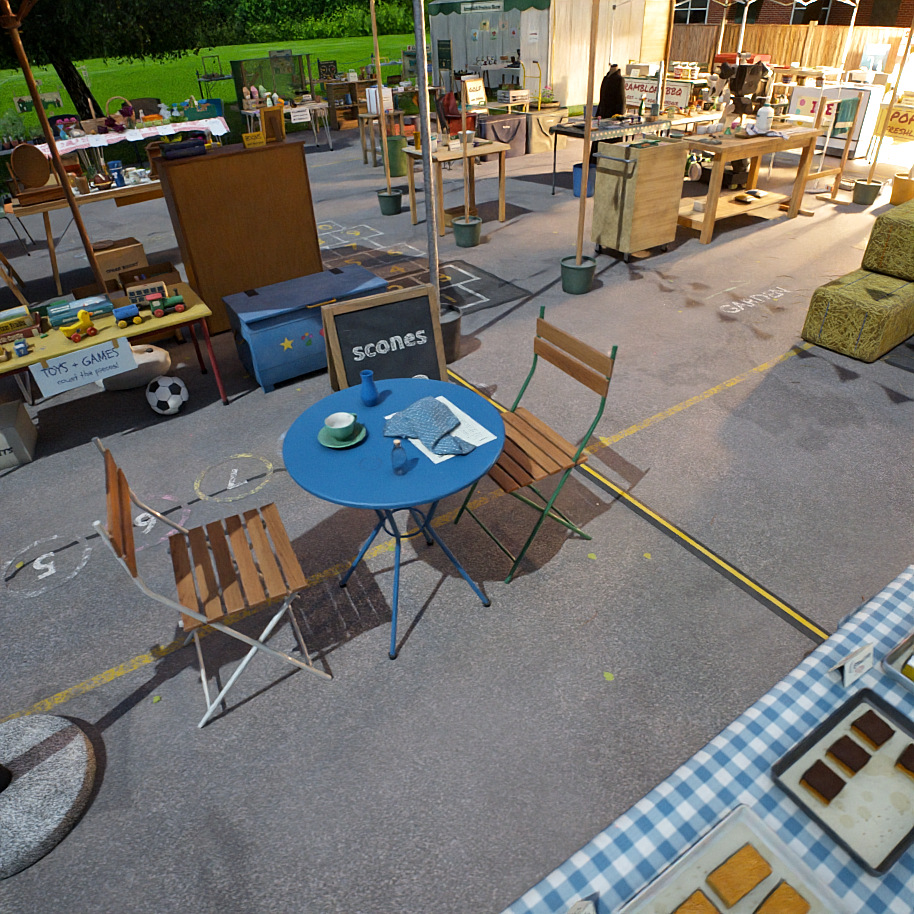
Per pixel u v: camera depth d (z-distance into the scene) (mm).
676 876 841
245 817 1634
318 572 2366
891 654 1085
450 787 1682
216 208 3798
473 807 1635
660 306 4261
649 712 1835
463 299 4502
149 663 2052
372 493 1605
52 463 3039
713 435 2984
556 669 1974
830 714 1029
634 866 860
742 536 2418
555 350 2168
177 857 1553
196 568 1771
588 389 3387
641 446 2937
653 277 4713
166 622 2194
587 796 1644
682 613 2129
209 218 3804
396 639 2098
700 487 2672
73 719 1886
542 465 2097
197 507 2713
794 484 2658
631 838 891
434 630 2122
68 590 2336
